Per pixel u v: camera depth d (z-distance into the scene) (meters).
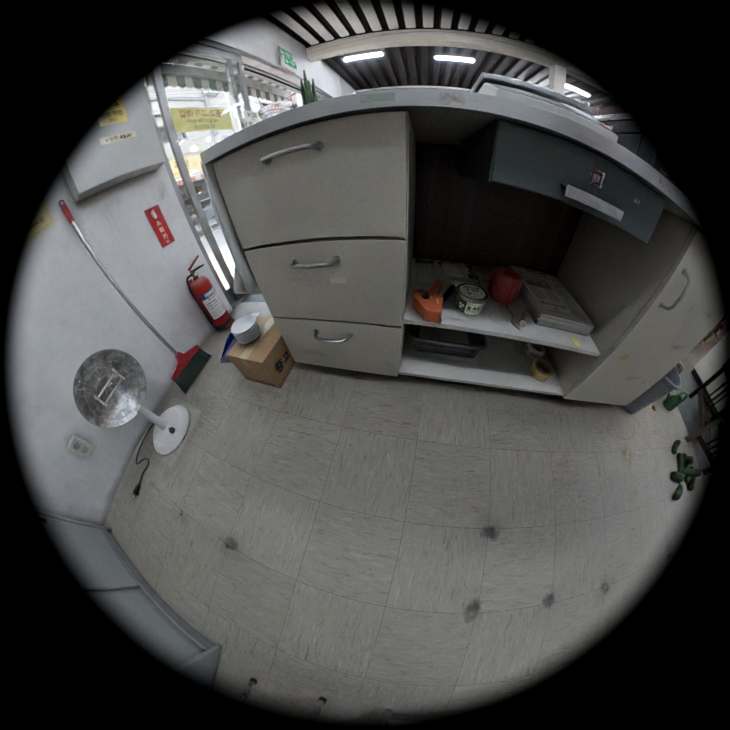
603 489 0.447
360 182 0.320
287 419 0.821
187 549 0.446
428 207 0.716
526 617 0.254
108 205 0.356
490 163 0.242
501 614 0.290
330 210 0.379
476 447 0.685
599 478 0.482
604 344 0.453
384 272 0.480
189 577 0.373
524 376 0.747
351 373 0.952
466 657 0.211
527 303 0.630
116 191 0.360
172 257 0.829
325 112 0.201
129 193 0.429
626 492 0.392
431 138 0.426
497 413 0.759
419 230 0.809
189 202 0.834
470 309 0.596
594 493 0.454
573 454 0.581
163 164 0.517
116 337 0.598
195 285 0.951
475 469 0.634
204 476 0.653
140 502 0.527
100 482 0.448
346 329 0.671
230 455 0.719
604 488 0.448
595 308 0.495
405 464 0.678
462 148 0.416
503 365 0.794
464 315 0.618
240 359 0.804
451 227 0.757
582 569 0.290
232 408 0.866
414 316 0.627
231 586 0.388
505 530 0.478
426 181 0.629
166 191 0.621
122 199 0.410
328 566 0.469
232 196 0.361
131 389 0.605
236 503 0.595
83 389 0.369
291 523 0.560
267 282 0.577
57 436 0.272
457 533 0.505
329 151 0.275
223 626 0.275
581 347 0.497
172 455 0.702
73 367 0.379
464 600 0.354
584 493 0.470
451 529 0.517
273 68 0.669
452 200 0.663
